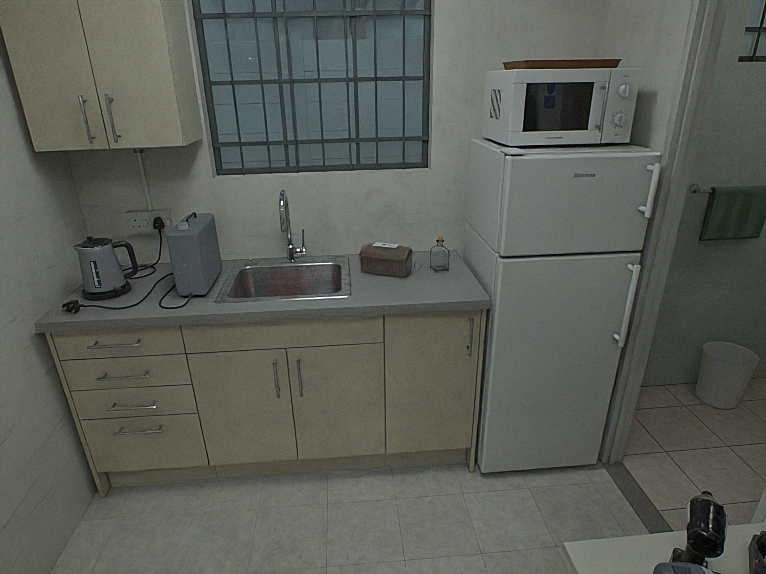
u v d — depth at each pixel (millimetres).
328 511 2051
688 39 1566
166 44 1681
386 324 1894
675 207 1781
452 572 1781
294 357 1921
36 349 1805
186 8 1899
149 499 2126
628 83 1685
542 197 1683
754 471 2193
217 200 2208
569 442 2141
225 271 2177
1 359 1615
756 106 2223
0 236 1640
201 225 1897
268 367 1930
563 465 2193
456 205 2304
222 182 2178
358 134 2222
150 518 2031
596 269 1810
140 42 1672
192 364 1899
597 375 2006
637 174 1675
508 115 1732
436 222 2330
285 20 1996
